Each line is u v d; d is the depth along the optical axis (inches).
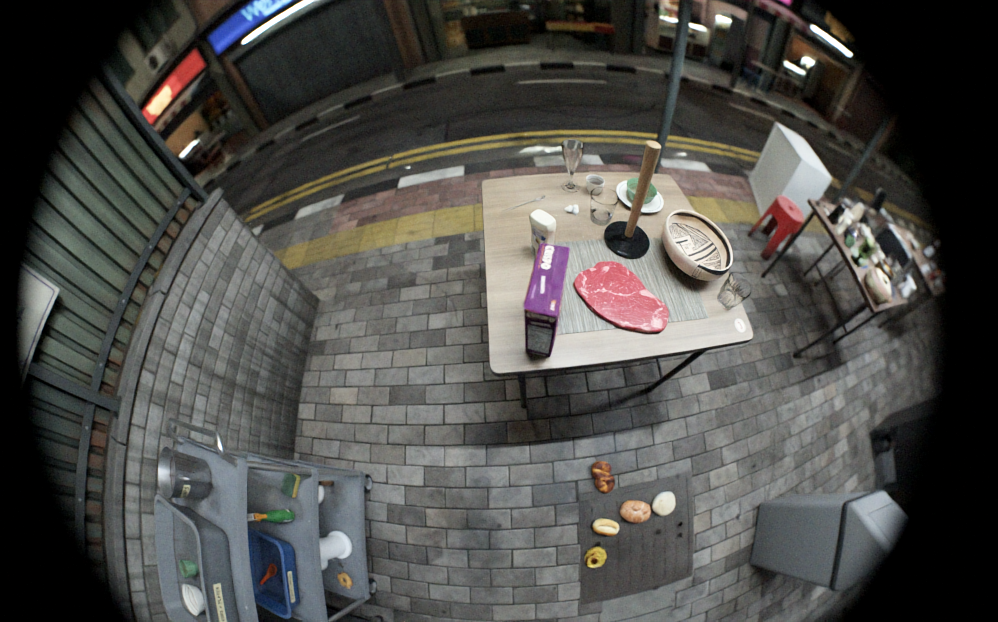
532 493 46.54
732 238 63.88
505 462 49.86
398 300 69.65
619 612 31.60
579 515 43.08
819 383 40.08
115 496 10.94
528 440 51.07
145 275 24.46
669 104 53.86
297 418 59.08
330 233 87.29
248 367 46.03
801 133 99.14
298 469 30.72
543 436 50.97
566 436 50.24
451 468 50.63
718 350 51.47
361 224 85.96
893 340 31.94
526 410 53.79
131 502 13.33
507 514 45.23
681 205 33.69
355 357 64.22
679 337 25.71
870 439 25.91
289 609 20.50
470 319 64.19
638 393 51.33
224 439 36.12
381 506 48.28
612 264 29.75
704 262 28.59
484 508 46.41
